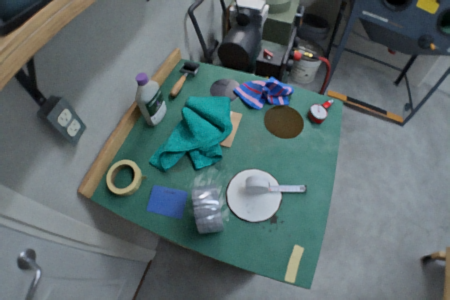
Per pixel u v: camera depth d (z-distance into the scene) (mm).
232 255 530
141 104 627
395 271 1184
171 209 588
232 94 782
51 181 478
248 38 917
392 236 1303
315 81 2005
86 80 507
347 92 1944
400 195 1446
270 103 752
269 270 510
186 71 813
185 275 1244
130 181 629
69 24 396
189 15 821
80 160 567
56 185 498
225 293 1192
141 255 1106
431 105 1895
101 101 585
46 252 491
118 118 683
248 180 572
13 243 383
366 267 1220
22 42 166
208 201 486
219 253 533
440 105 1900
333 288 1175
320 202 591
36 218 434
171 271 1255
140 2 582
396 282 1147
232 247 540
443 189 1443
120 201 599
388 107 1864
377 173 1542
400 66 1950
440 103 1915
